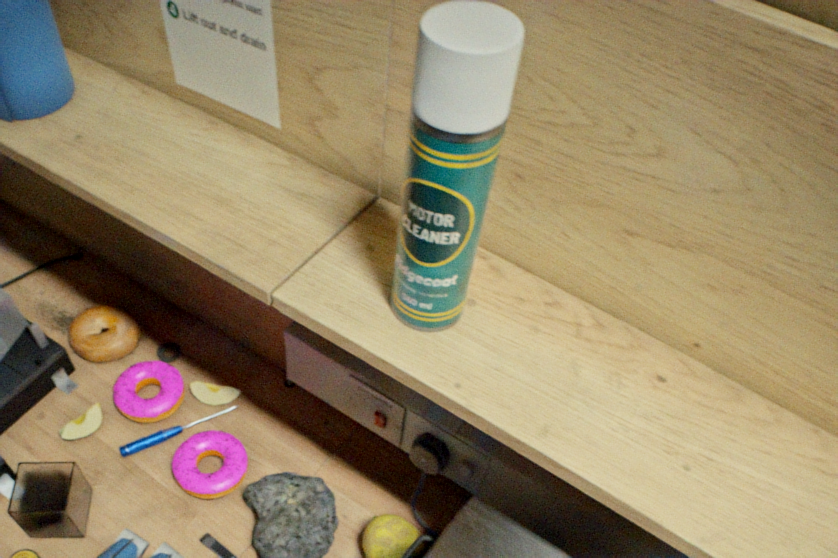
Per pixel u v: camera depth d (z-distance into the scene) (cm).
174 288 108.6
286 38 60.0
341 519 95.1
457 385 57.1
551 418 55.7
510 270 63.1
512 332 59.8
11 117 72.9
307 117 65.6
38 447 100.1
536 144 53.2
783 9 38.8
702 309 54.7
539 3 45.1
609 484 53.0
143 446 98.9
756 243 48.1
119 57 75.5
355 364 85.6
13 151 71.4
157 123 72.9
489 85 40.3
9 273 115.9
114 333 104.9
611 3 42.5
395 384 84.2
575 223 56.3
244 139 71.6
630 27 42.8
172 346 107.7
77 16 74.5
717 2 38.9
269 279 62.4
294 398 104.1
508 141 54.5
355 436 101.1
